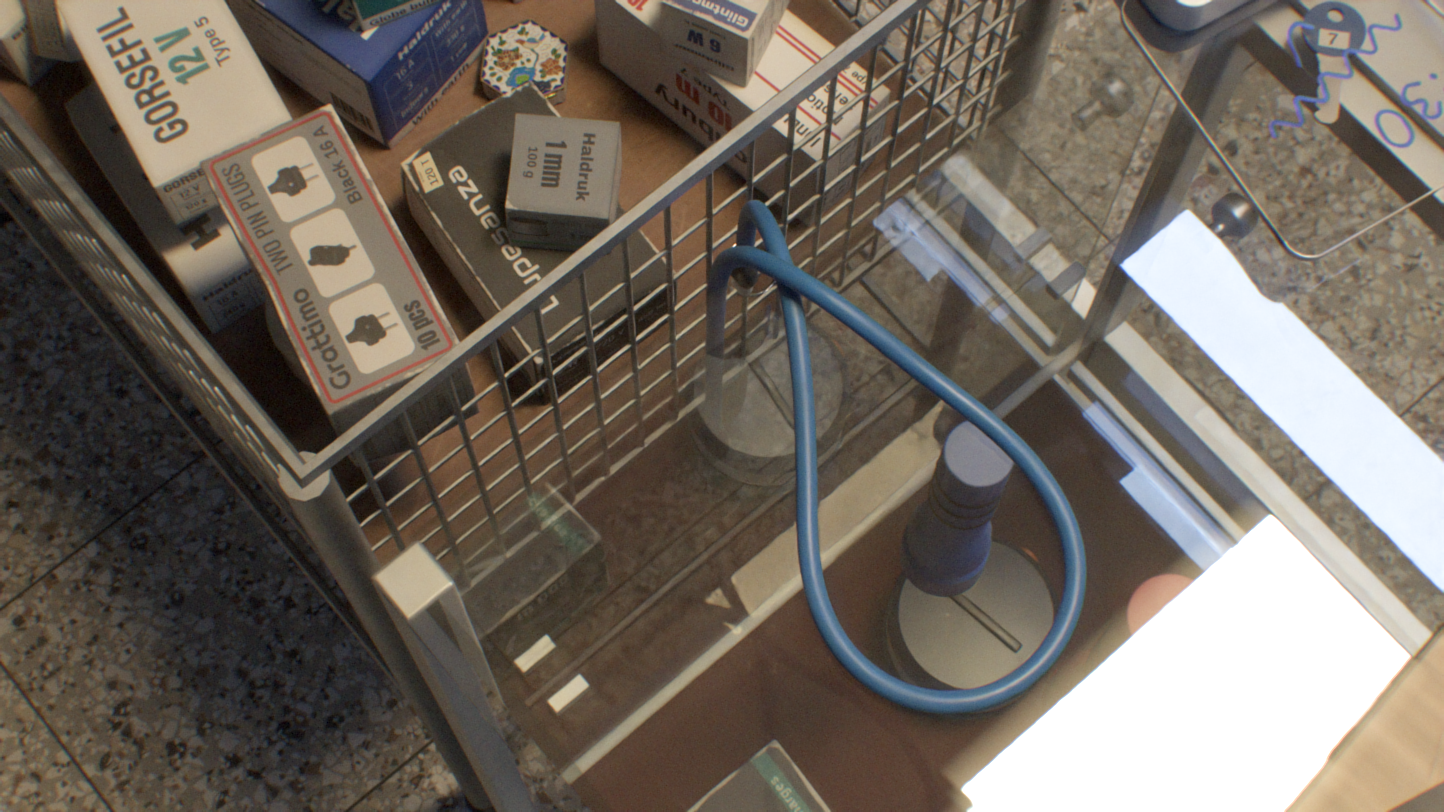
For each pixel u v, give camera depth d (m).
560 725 1.711
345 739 1.709
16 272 1.839
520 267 1.218
